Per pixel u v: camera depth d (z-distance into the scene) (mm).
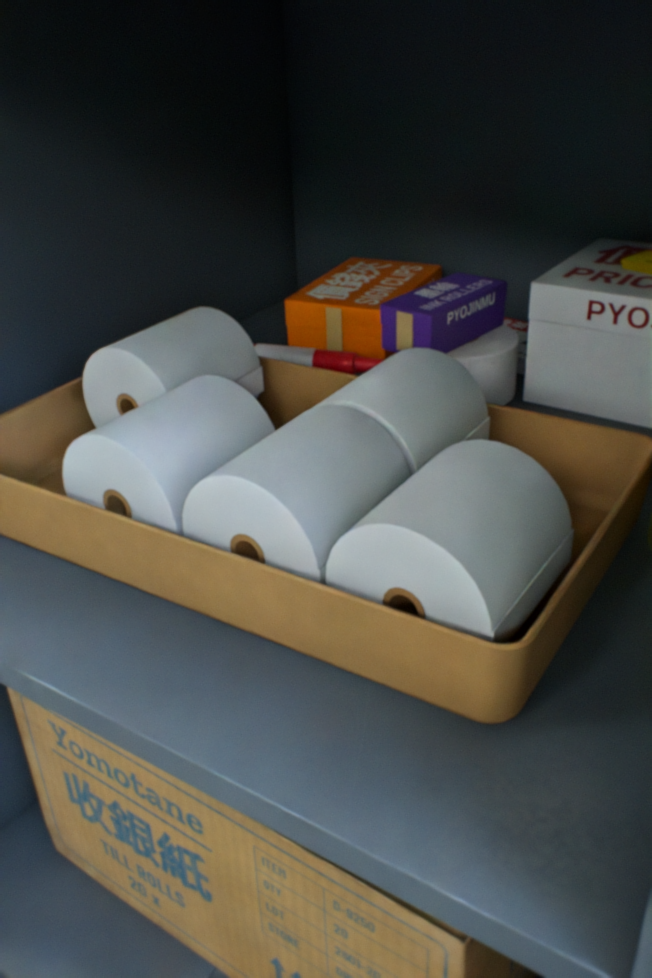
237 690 358
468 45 635
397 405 419
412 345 551
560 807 302
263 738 334
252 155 715
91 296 611
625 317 525
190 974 565
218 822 484
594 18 583
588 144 619
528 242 674
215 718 345
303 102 728
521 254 681
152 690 360
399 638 331
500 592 321
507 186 664
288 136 747
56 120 552
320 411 409
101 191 595
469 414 453
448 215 701
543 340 562
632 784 309
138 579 410
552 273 562
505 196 668
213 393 433
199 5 627
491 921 268
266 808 311
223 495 365
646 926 229
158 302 667
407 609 345
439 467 361
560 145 630
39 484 506
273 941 505
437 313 537
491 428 483
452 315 548
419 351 468
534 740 328
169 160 640
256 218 739
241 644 383
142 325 659
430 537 315
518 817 299
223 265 718
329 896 448
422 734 333
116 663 375
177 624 396
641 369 534
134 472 392
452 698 333
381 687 356
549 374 570
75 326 606
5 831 667
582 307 537
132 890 597
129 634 392
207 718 345
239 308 749
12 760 659
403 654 335
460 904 273
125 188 612
